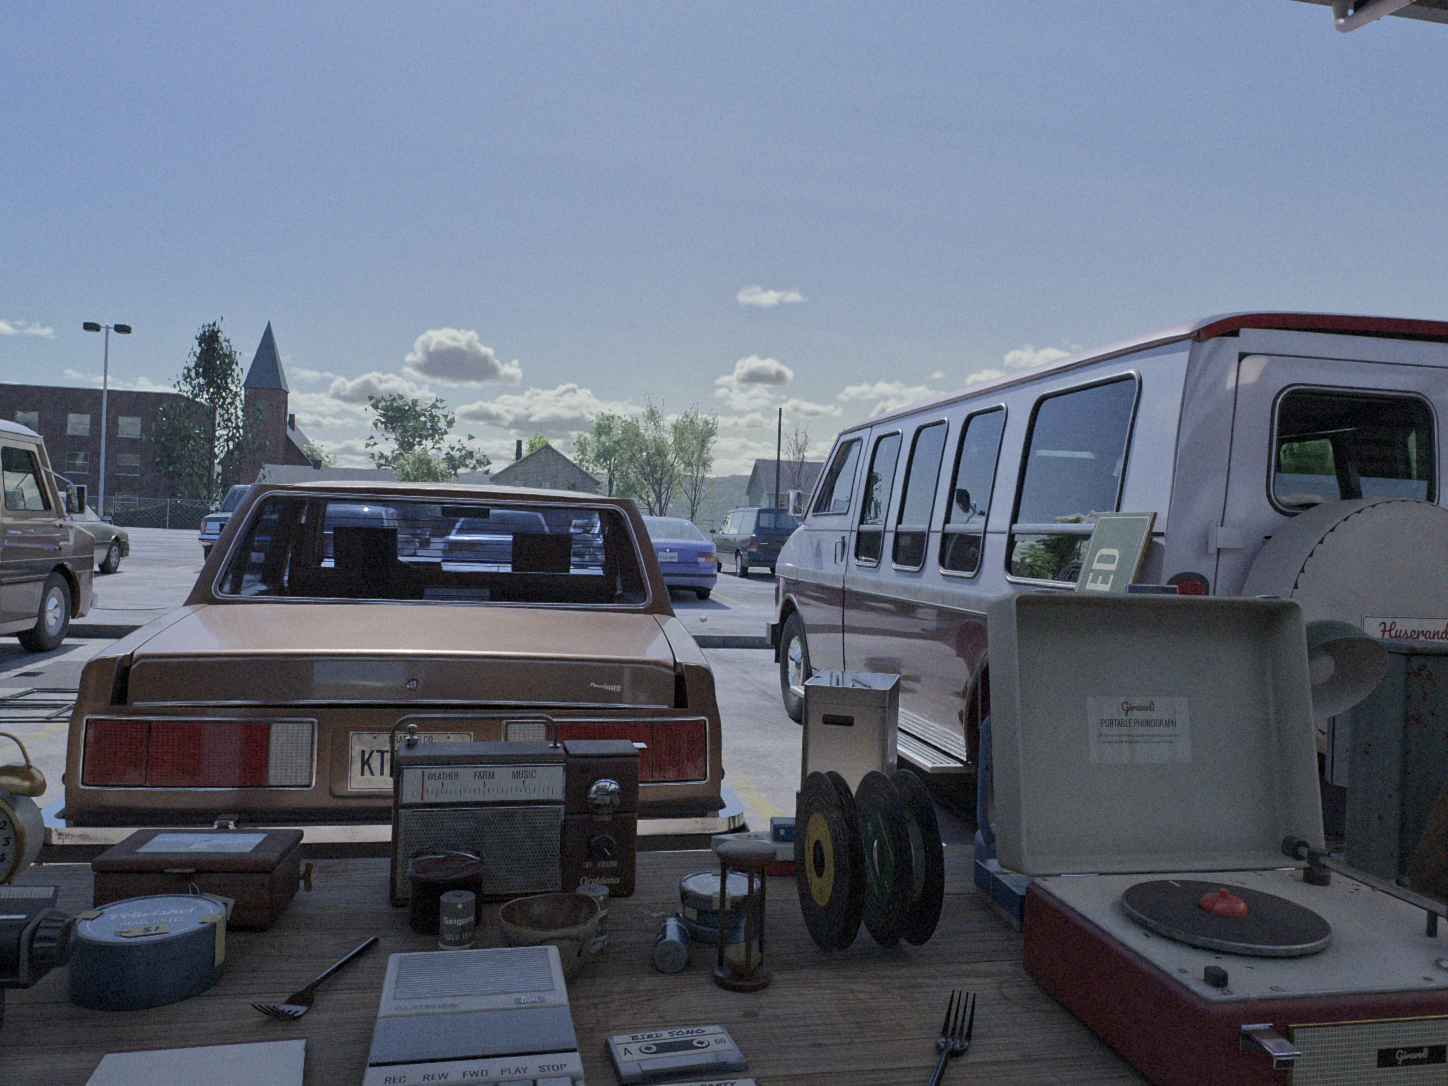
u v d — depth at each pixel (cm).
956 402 469.6
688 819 281.0
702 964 103.6
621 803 121.3
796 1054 86.2
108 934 91.1
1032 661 113.4
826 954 107.2
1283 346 308.7
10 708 629.1
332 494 380.4
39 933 78.0
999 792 109.0
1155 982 82.0
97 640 978.2
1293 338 309.8
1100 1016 89.3
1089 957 91.3
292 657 268.5
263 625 304.3
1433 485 311.6
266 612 328.6
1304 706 113.3
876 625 524.3
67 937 79.3
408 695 272.2
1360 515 279.0
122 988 89.3
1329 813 295.1
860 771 312.4
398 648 277.0
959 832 435.5
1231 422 302.9
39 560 850.5
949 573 439.7
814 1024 91.7
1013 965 106.1
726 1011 93.6
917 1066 85.2
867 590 538.7
